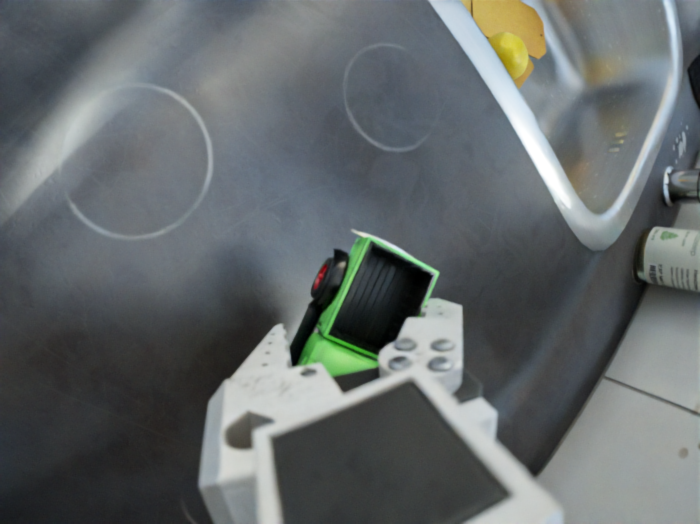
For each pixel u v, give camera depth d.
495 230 0.258
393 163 0.218
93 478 0.168
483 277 0.258
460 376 0.085
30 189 0.143
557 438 0.340
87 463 0.166
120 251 0.165
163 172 0.169
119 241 0.164
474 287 0.256
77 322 0.159
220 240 0.184
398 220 0.224
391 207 0.221
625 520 0.249
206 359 0.188
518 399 0.297
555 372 0.316
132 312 0.170
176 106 0.166
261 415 0.080
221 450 0.068
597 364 0.352
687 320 0.321
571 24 0.457
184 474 0.189
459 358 0.088
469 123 0.237
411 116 0.219
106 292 0.164
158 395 0.180
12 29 0.129
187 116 0.169
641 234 0.362
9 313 0.144
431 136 0.226
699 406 0.264
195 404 0.188
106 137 0.155
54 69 0.139
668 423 0.274
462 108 0.233
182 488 0.190
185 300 0.180
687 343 0.306
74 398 0.161
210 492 0.063
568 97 0.508
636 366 0.336
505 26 0.436
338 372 0.133
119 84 0.154
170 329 0.179
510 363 0.284
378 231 0.219
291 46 0.184
